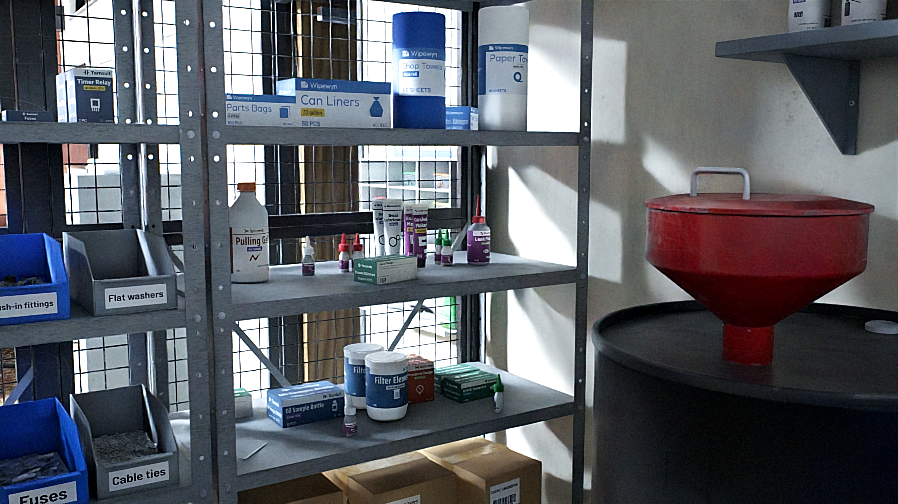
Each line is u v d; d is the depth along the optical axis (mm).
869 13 1336
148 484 1463
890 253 1425
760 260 953
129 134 1369
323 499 1740
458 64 2264
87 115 1424
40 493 1358
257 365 4053
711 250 978
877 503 896
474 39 2252
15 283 1498
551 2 2105
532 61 2182
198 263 1451
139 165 1792
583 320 1977
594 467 1192
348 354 1903
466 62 2260
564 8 2066
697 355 1121
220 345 1487
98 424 1663
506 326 2351
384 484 1869
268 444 1695
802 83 1389
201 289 1458
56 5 7691
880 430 887
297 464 1600
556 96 2112
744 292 992
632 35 1885
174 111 4906
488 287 1814
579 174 1924
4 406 1558
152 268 1572
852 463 895
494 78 1860
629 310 1359
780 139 1588
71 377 1779
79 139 1328
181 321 1448
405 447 1734
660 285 1863
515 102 1868
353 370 1898
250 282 1731
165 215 4090
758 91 1621
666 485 1012
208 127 1437
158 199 1838
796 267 949
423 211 1975
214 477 1524
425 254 1975
